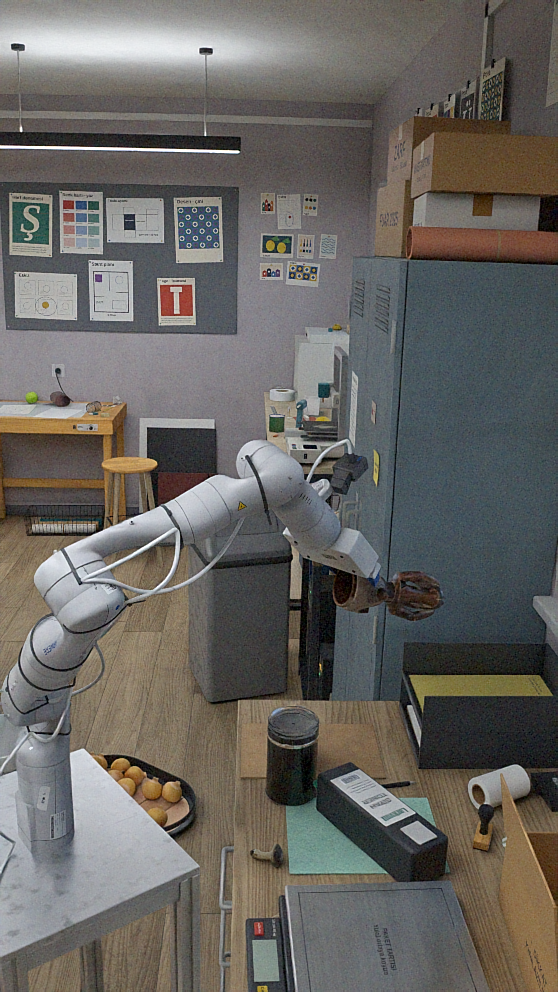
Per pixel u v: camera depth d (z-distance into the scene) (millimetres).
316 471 3777
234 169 5389
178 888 1468
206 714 3493
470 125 2238
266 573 3475
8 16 3390
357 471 1394
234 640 3511
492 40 2649
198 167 5378
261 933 1303
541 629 2106
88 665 3867
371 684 2160
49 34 3690
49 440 5829
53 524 5588
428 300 1879
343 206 5472
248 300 5616
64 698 1411
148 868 1474
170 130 5312
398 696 2144
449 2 3057
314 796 1693
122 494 5849
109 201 5405
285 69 4345
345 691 2716
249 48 3896
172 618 4383
